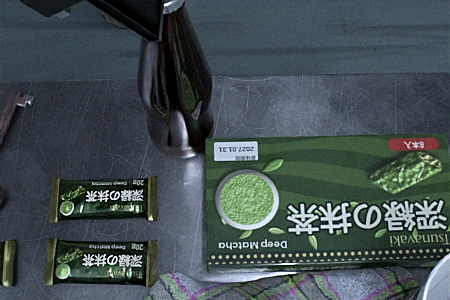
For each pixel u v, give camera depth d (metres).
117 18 0.414
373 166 0.575
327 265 0.550
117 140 0.623
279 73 1.612
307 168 0.575
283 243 0.550
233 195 0.565
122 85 0.645
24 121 0.631
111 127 0.629
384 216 0.558
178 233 0.590
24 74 1.612
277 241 0.550
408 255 0.545
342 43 1.644
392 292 0.524
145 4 0.401
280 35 1.652
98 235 0.589
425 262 0.552
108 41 1.646
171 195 0.603
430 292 0.520
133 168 0.613
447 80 0.648
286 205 0.562
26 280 0.573
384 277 0.536
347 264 0.548
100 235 0.589
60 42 1.646
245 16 1.674
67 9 0.356
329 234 0.553
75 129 0.628
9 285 0.564
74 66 1.620
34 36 1.653
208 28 1.660
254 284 0.529
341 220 0.557
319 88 0.644
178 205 0.599
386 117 0.632
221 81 0.647
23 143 0.622
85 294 0.569
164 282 0.489
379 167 0.575
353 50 1.636
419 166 0.575
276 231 0.554
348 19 1.671
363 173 0.573
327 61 1.624
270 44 1.642
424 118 0.632
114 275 0.562
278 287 0.548
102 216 0.584
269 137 0.586
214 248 0.548
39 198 0.602
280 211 0.560
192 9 1.682
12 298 0.567
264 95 0.641
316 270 0.568
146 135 0.625
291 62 1.623
